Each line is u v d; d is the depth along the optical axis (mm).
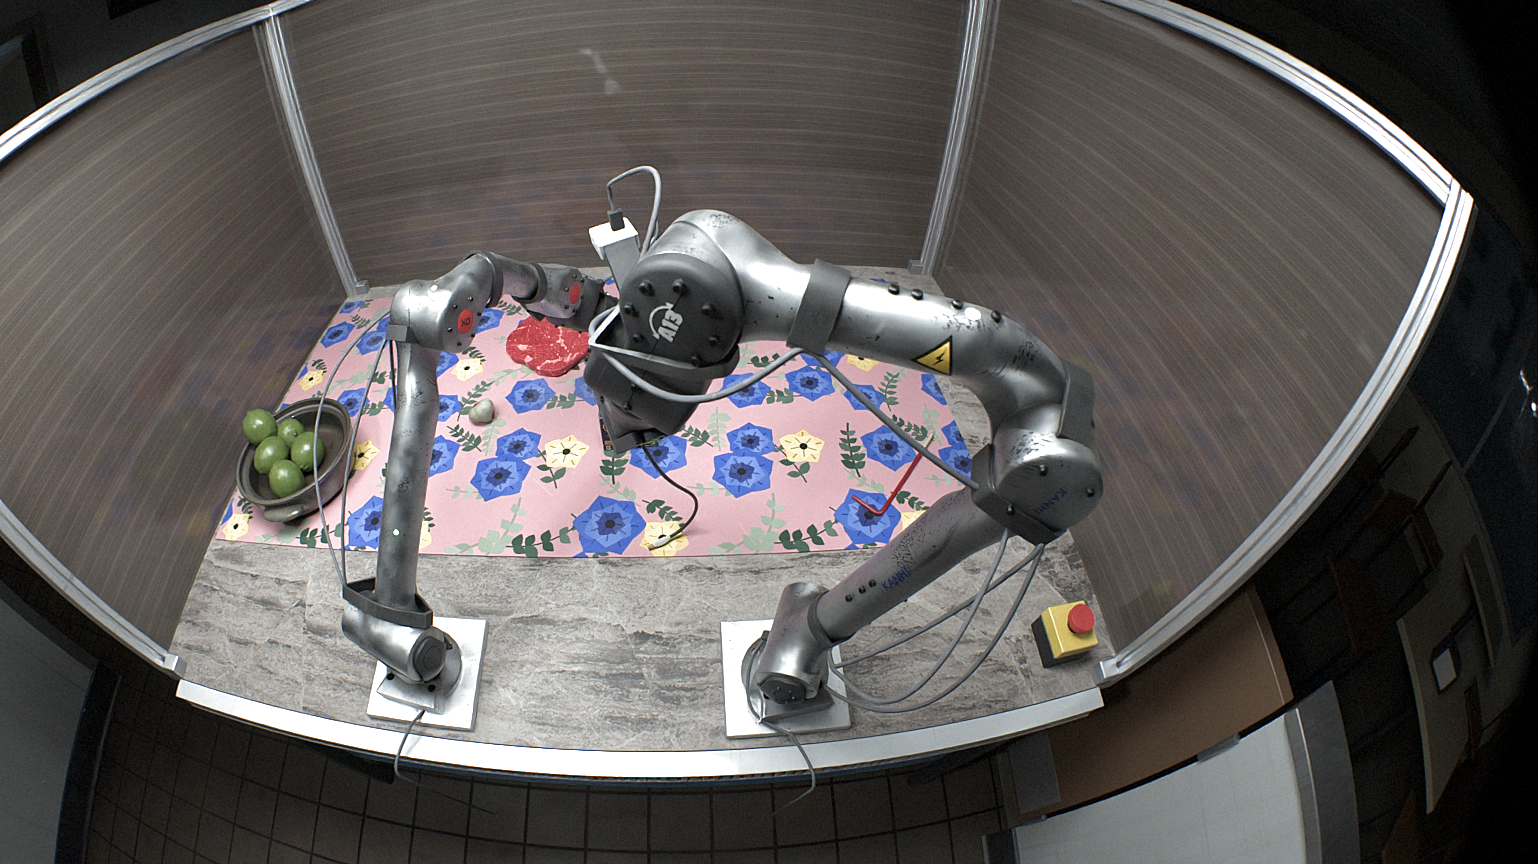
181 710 1275
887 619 682
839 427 911
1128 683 720
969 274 1058
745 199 1153
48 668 951
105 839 863
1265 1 1594
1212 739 479
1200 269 440
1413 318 129
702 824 1188
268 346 959
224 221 780
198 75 613
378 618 529
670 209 1172
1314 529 1493
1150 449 562
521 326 1096
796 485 833
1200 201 415
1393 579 1106
